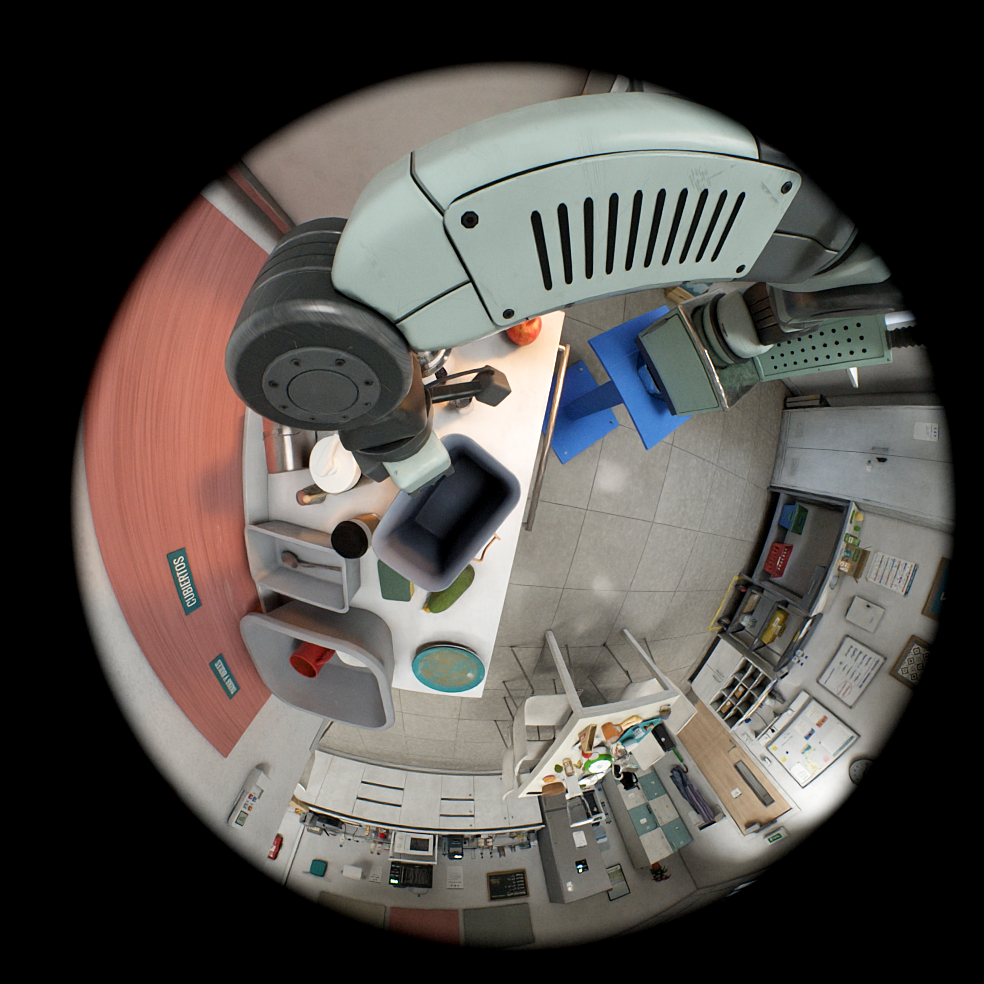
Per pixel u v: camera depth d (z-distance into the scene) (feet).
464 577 1.345
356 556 1.028
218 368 0.599
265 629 1.056
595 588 5.234
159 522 0.423
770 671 4.499
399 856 3.175
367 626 1.301
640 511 4.939
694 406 1.462
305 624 1.066
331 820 3.164
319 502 1.221
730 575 6.152
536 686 5.841
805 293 0.172
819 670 3.119
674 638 6.342
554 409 1.513
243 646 0.911
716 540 5.610
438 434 1.284
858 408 2.475
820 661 3.206
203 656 0.581
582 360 3.983
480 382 0.544
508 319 0.215
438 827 4.234
